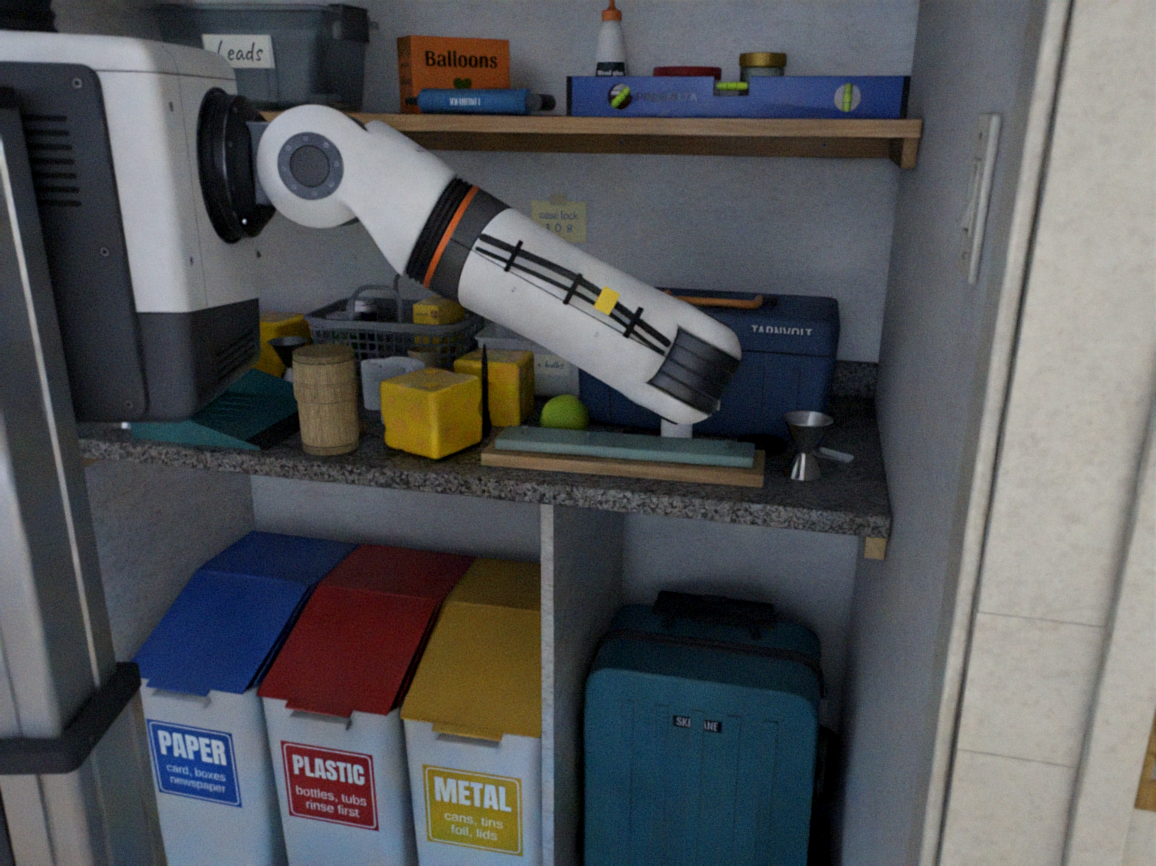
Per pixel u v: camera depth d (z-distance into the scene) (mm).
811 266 1618
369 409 1559
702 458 1272
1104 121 506
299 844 1633
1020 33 635
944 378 835
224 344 774
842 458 1347
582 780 1656
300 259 1833
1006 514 581
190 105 706
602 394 1468
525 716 1468
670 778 1528
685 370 793
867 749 1254
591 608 1609
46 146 652
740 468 1266
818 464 1335
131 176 666
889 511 1181
